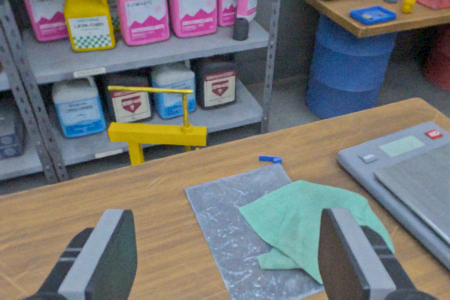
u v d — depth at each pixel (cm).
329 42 192.2
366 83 199.0
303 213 46.5
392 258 9.7
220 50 165.2
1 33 130.0
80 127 178.6
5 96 191.1
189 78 185.7
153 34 163.8
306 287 39.6
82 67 149.2
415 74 256.8
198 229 44.9
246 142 56.9
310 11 226.8
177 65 187.6
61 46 161.9
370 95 205.8
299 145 56.6
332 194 47.1
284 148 56.0
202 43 166.8
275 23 166.9
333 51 192.4
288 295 38.9
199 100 199.2
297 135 58.4
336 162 54.0
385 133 59.2
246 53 227.9
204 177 51.3
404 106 64.8
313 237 41.1
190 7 162.7
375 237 10.5
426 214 42.9
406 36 267.8
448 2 179.5
